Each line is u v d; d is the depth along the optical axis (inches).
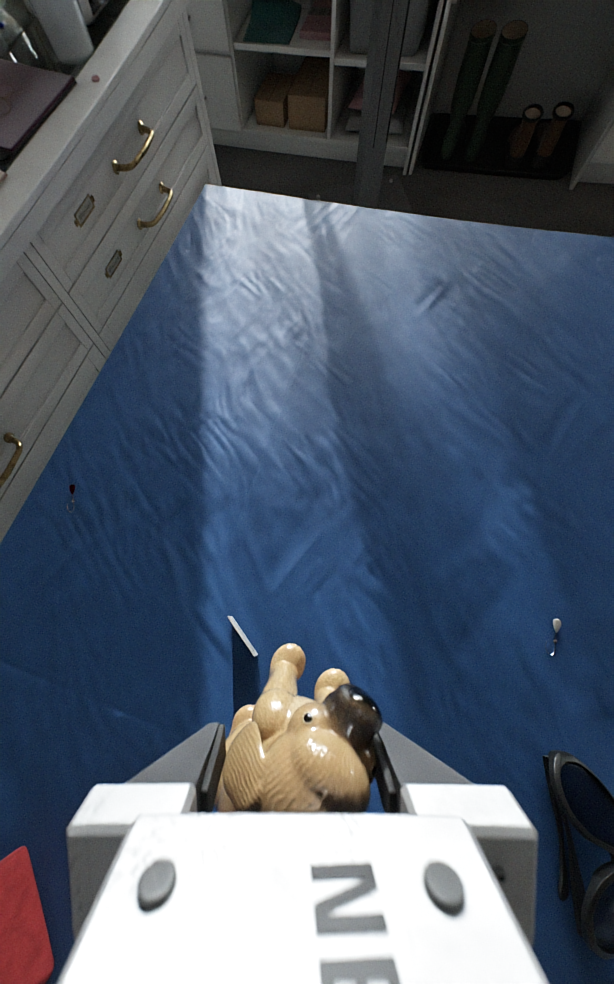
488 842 2.99
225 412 21.87
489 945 2.00
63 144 24.39
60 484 21.10
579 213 67.82
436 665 16.63
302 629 17.56
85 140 25.56
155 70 30.47
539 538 18.13
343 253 25.37
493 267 23.94
